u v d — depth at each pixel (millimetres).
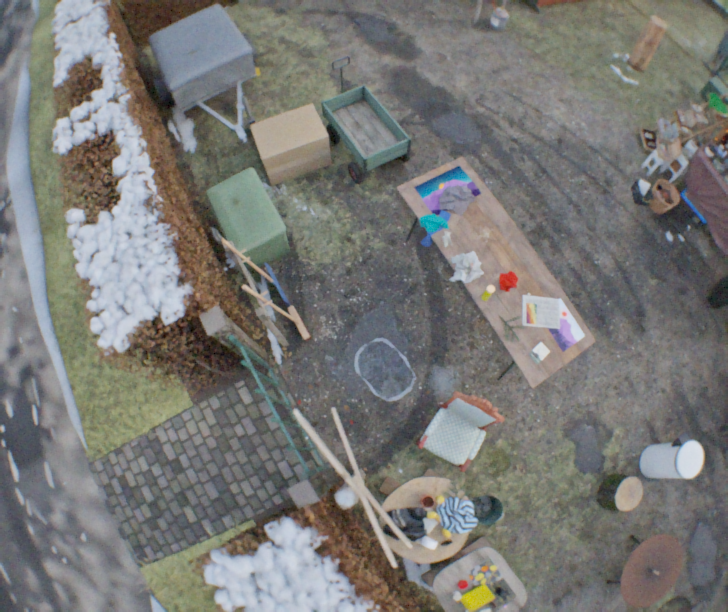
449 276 4353
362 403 3959
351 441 3849
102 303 2391
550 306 3468
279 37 5489
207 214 4540
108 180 2704
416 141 4866
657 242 4547
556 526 3590
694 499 3601
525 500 3680
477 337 4166
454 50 5421
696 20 6476
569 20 5868
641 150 4985
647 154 4970
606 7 6151
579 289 4337
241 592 1900
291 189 4641
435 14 5708
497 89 5190
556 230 4545
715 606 3114
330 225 4507
